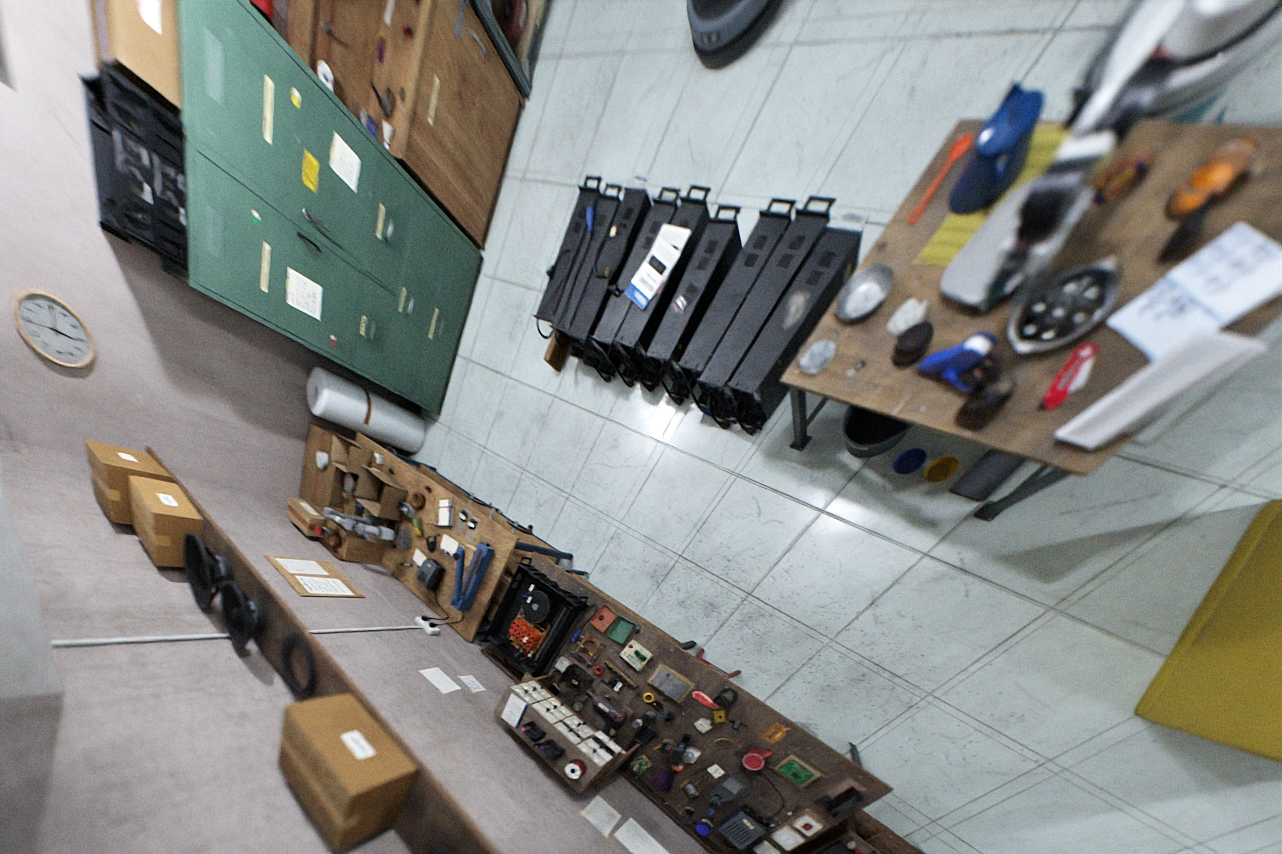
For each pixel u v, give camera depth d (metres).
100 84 1.734
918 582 1.880
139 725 1.270
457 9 2.076
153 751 1.222
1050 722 1.720
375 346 2.831
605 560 2.837
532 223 2.654
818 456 2.007
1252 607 1.269
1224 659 1.305
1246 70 0.903
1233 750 1.463
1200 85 0.906
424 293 2.814
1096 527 1.545
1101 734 1.642
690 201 1.761
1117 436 1.046
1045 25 1.394
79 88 1.802
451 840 1.134
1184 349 0.895
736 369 1.811
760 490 2.186
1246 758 1.450
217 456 3.030
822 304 1.638
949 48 1.523
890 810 2.127
